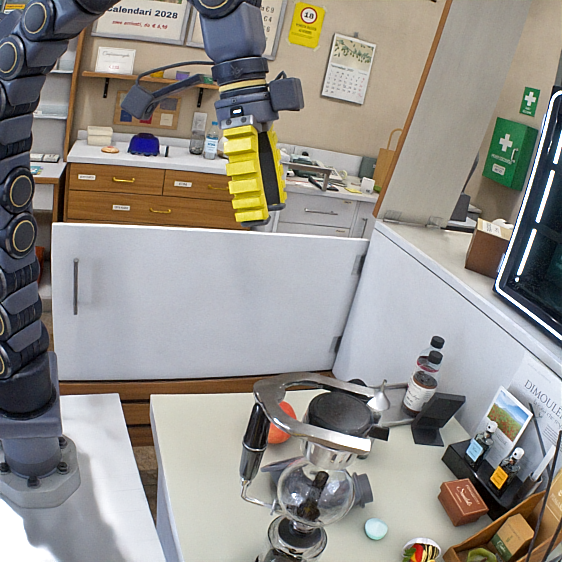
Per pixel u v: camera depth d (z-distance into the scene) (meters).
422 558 0.600
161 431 0.815
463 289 1.082
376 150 3.118
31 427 0.575
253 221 0.367
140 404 1.447
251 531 0.650
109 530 0.627
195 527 0.635
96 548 0.588
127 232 1.208
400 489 0.785
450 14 1.110
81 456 0.753
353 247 1.499
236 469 0.769
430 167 1.409
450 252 1.325
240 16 0.318
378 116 3.009
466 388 1.045
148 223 2.326
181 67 2.490
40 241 2.637
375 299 1.451
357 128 3.003
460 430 0.977
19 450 0.595
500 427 0.804
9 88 0.401
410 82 2.963
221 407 0.917
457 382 1.077
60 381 1.315
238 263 1.373
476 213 3.169
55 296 1.204
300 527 0.506
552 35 2.450
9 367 0.531
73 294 1.185
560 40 2.394
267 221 0.365
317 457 0.441
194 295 1.366
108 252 1.211
